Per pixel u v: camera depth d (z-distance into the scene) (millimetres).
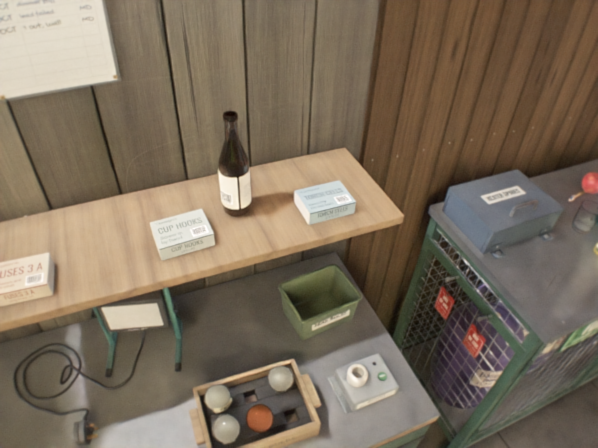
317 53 946
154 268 830
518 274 1298
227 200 904
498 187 1445
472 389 1735
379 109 1282
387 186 1508
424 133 1412
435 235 1577
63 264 829
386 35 1130
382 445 1010
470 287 1426
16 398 1015
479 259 1340
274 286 1298
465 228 1407
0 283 749
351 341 1169
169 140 948
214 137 985
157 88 864
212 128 968
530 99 1509
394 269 1863
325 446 967
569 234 1432
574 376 2009
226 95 931
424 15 1133
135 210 947
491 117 1496
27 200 905
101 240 879
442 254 1531
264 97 968
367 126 1313
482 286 1666
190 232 856
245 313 1226
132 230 902
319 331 1168
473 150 1566
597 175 1564
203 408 987
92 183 941
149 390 1051
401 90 1276
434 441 1829
